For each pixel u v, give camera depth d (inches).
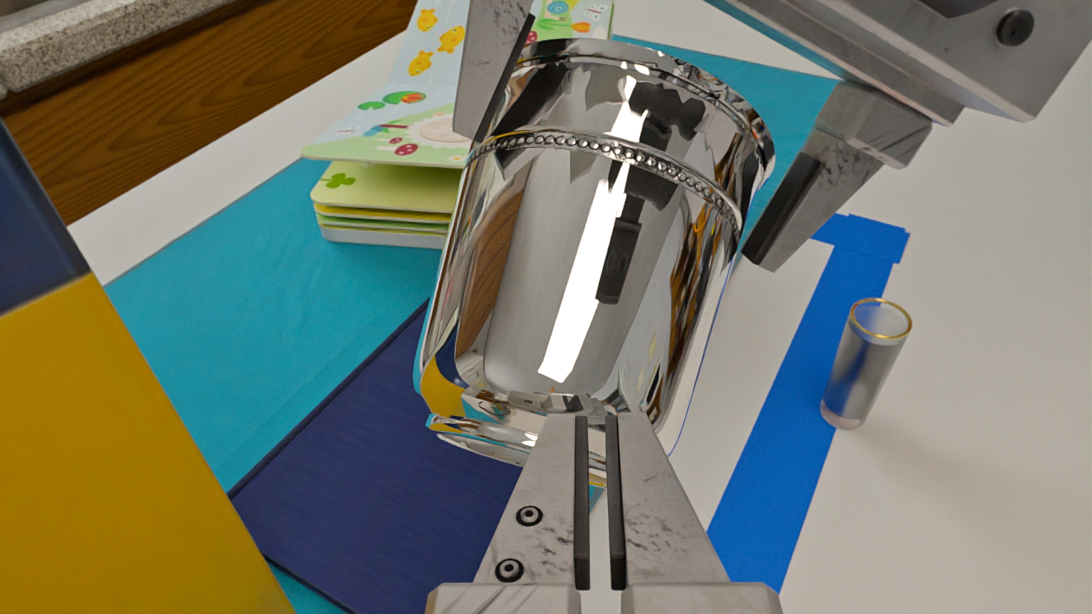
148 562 9.32
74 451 7.83
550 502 3.90
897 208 20.65
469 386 5.30
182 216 21.11
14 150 6.13
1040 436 14.84
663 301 5.45
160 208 21.42
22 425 7.27
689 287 5.62
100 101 31.16
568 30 25.40
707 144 5.72
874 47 5.49
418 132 19.94
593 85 5.62
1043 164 22.12
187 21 34.05
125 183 33.38
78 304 7.12
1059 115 24.24
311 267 19.24
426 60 24.86
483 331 5.33
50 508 7.93
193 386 16.27
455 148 18.85
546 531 3.73
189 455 9.01
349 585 12.31
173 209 21.37
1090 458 14.43
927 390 15.78
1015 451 14.59
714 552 3.56
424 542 12.86
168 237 20.38
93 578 8.79
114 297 18.52
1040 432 14.91
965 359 16.41
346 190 19.47
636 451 4.21
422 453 14.25
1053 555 12.97
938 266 18.77
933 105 5.99
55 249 6.73
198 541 9.81
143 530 9.02
